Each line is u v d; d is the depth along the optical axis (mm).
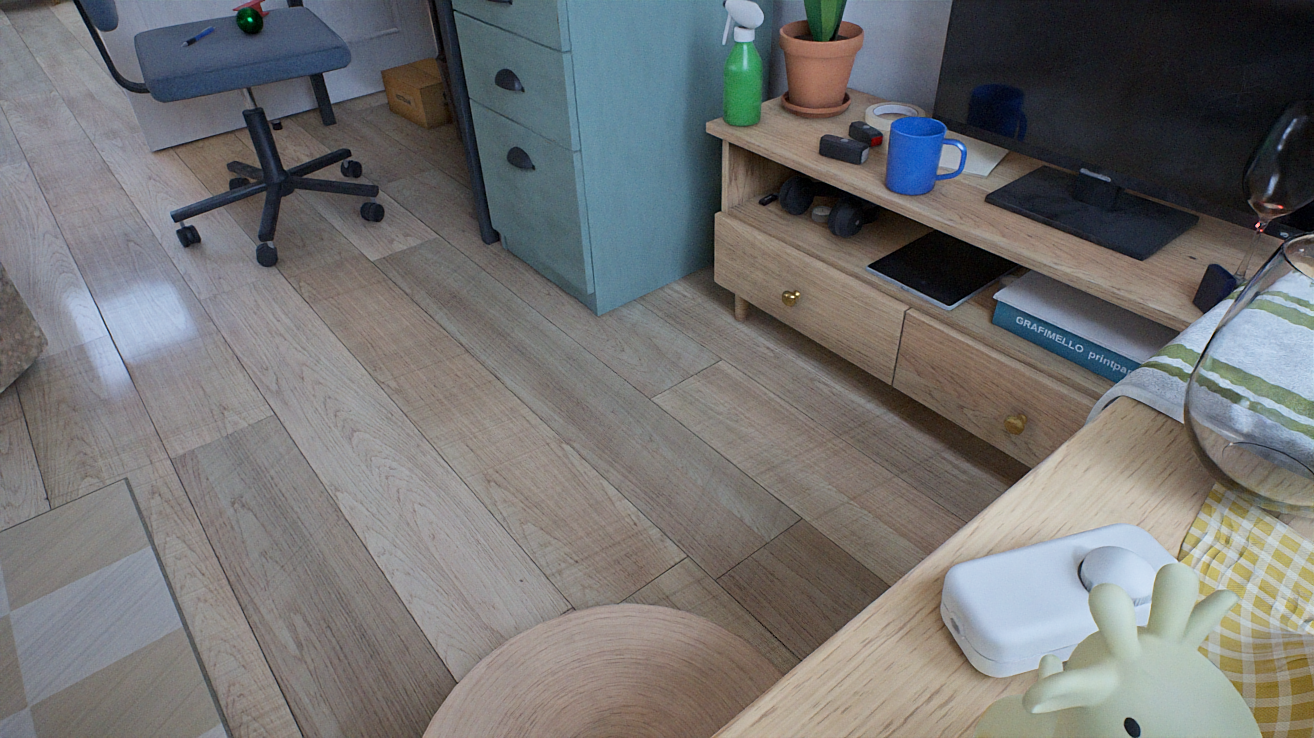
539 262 1964
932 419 1522
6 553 1334
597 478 1431
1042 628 293
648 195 1755
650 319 1813
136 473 1481
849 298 1432
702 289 1903
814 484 1403
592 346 1740
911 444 1472
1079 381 1168
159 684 1137
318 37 1939
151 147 2645
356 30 2888
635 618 675
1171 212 1163
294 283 1986
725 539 1315
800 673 313
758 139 1449
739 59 1430
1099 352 1162
